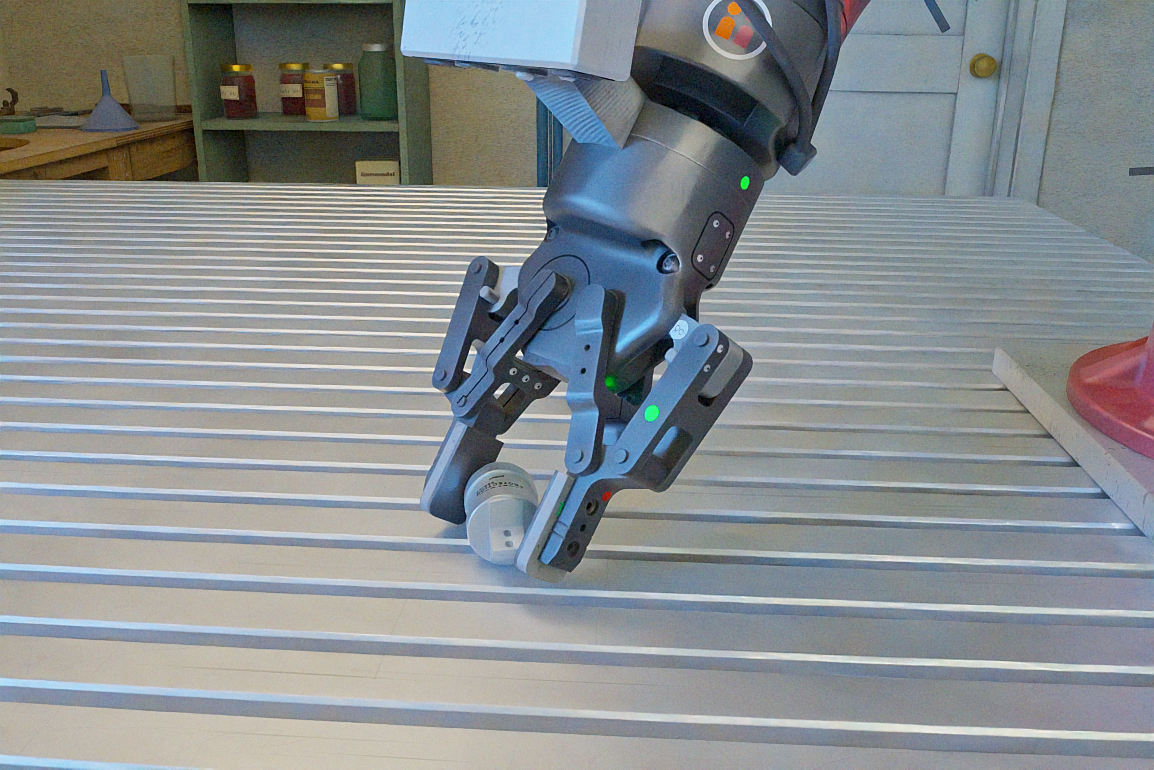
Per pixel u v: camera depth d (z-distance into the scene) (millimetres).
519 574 374
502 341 391
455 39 326
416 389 559
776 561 391
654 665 332
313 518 414
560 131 2458
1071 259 876
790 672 329
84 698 310
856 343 642
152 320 677
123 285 764
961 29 2549
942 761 281
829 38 338
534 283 385
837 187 2708
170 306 710
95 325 667
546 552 352
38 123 2241
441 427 506
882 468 464
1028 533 406
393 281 783
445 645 334
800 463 469
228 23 2476
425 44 338
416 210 1069
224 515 415
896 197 1166
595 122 349
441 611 350
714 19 329
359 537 401
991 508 427
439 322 685
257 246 894
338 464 465
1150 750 292
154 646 329
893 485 450
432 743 286
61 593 358
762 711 301
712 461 470
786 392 557
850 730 296
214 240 921
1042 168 2492
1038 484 449
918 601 358
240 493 436
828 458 484
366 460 468
